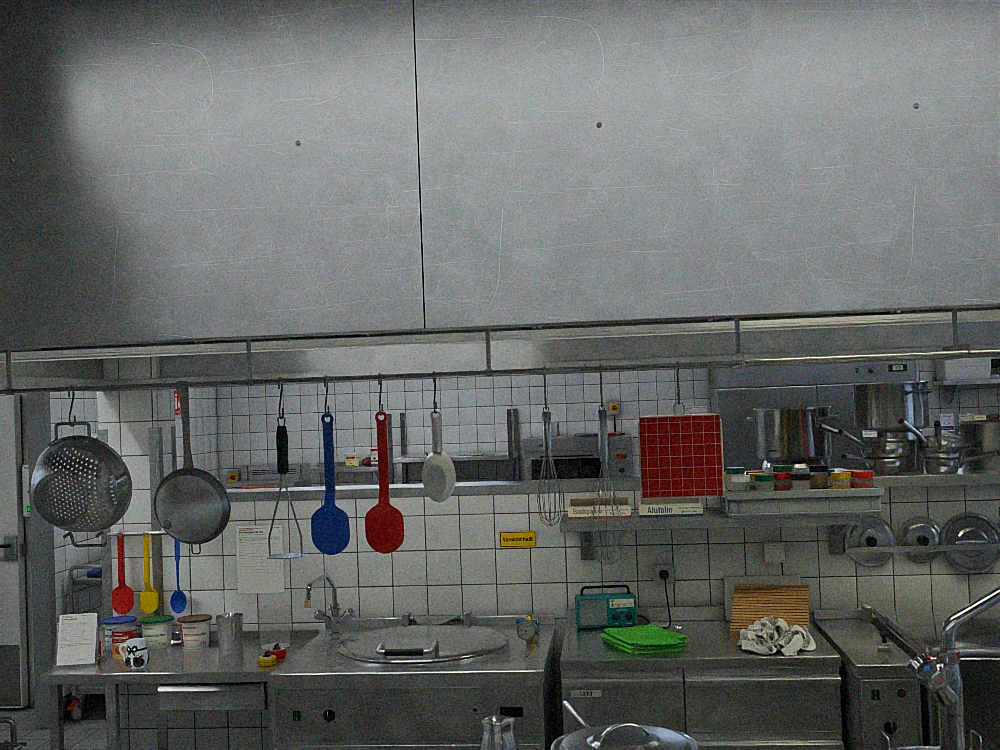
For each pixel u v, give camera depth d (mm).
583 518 4583
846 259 1671
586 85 1714
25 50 1802
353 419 9623
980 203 1654
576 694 4136
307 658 4303
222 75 1769
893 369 8474
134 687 5017
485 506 4879
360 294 1741
